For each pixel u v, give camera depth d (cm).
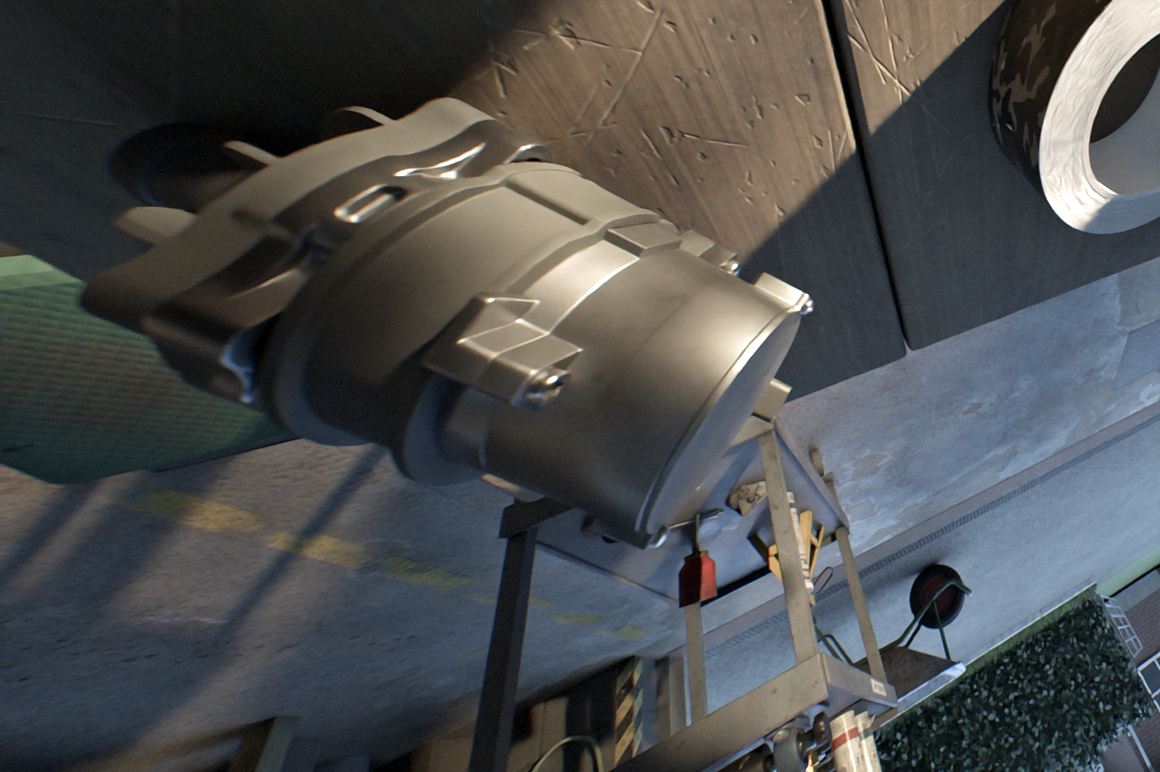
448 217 10.2
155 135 10.6
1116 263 35.3
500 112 14.1
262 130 12.2
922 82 19.4
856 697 97.6
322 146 9.8
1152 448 406.0
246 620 111.6
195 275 8.5
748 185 18.9
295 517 101.0
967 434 223.7
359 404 9.6
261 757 130.5
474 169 11.2
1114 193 22.2
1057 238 30.1
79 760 115.4
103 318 8.1
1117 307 210.5
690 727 71.8
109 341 36.3
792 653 316.4
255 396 9.7
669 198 17.8
